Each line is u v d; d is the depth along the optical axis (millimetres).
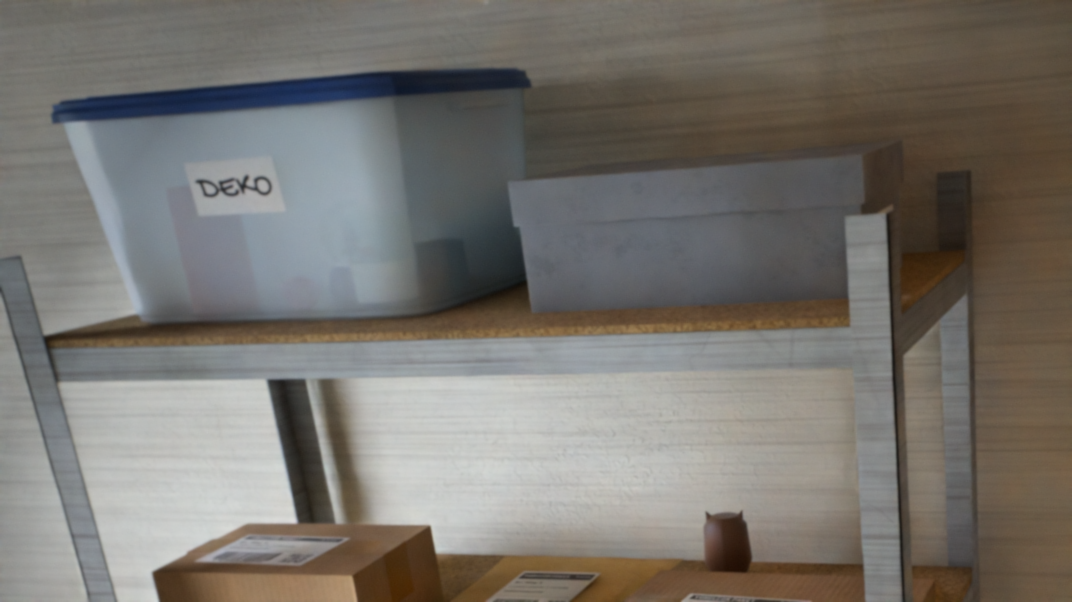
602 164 1428
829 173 1177
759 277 1231
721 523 1586
